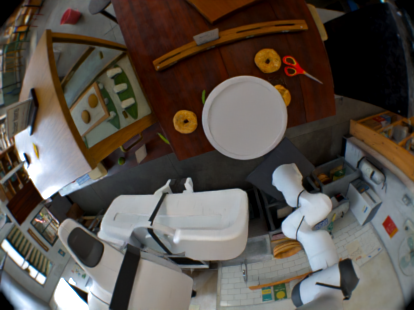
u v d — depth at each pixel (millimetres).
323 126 1444
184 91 470
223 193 160
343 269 163
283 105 285
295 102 450
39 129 201
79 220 2763
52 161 254
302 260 1138
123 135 379
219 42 348
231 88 281
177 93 475
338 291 127
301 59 363
